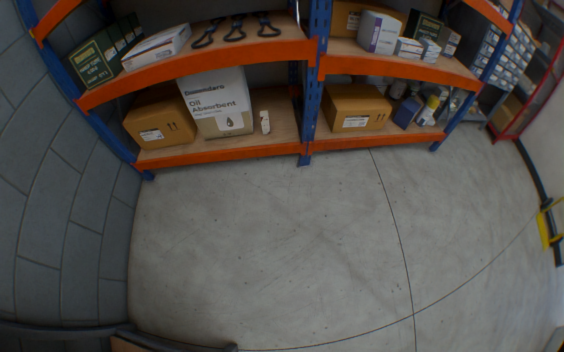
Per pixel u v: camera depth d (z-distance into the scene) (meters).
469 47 0.532
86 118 0.486
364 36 0.484
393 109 0.921
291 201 0.857
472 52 0.525
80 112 0.452
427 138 0.834
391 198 0.832
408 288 0.584
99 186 0.595
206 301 0.613
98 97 0.431
